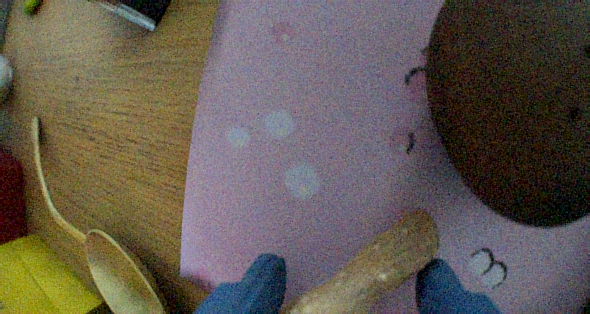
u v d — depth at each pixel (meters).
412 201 0.089
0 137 0.186
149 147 0.113
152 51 0.109
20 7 0.161
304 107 0.095
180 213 0.112
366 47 0.088
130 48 0.113
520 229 0.080
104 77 0.119
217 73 0.102
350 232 0.095
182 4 0.104
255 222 0.103
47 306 0.101
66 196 0.138
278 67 0.096
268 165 0.100
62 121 0.134
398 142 0.088
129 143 0.116
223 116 0.103
